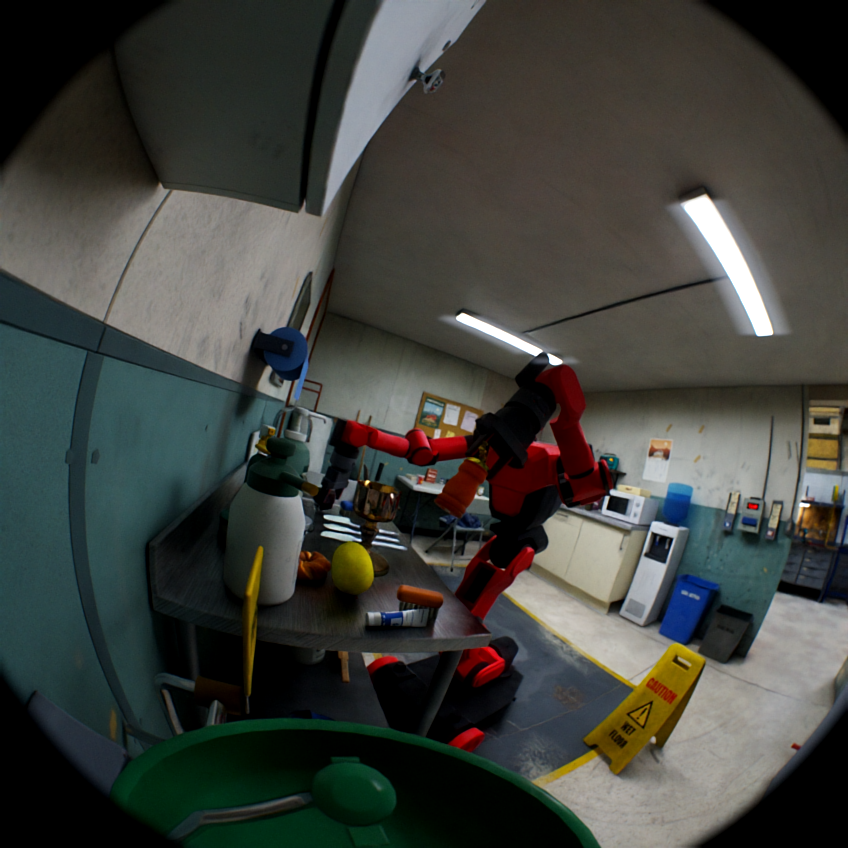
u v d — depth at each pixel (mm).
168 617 353
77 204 64
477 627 527
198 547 487
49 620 63
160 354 274
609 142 703
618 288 1614
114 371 187
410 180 1226
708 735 523
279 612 407
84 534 148
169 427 350
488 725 900
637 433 3122
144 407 264
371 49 66
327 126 110
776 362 1385
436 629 494
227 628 333
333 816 52
